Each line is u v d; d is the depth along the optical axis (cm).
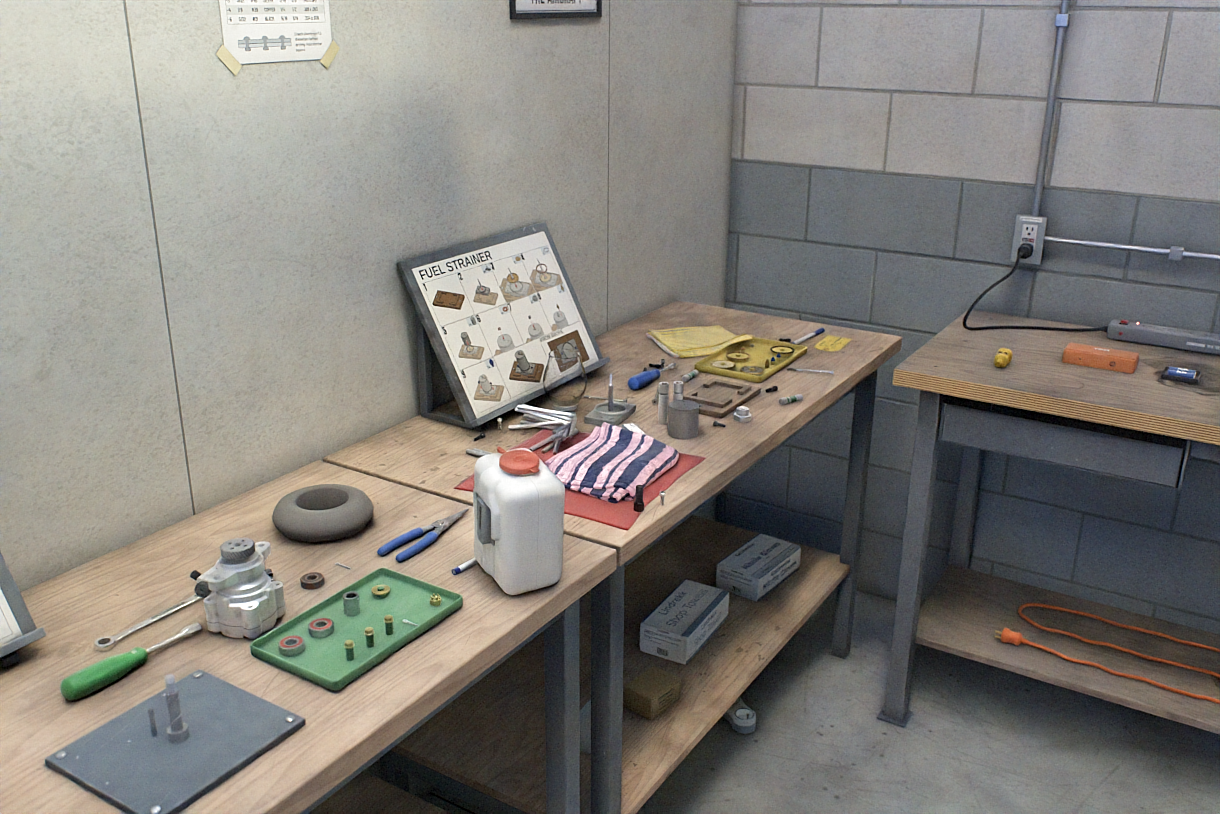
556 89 234.6
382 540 167.1
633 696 225.5
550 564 151.4
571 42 235.9
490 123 218.3
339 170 187.0
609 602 175.5
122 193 153.8
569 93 238.9
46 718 125.8
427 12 197.5
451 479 188.2
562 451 199.7
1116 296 267.0
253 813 111.4
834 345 261.1
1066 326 270.2
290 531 164.5
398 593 151.8
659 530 175.7
